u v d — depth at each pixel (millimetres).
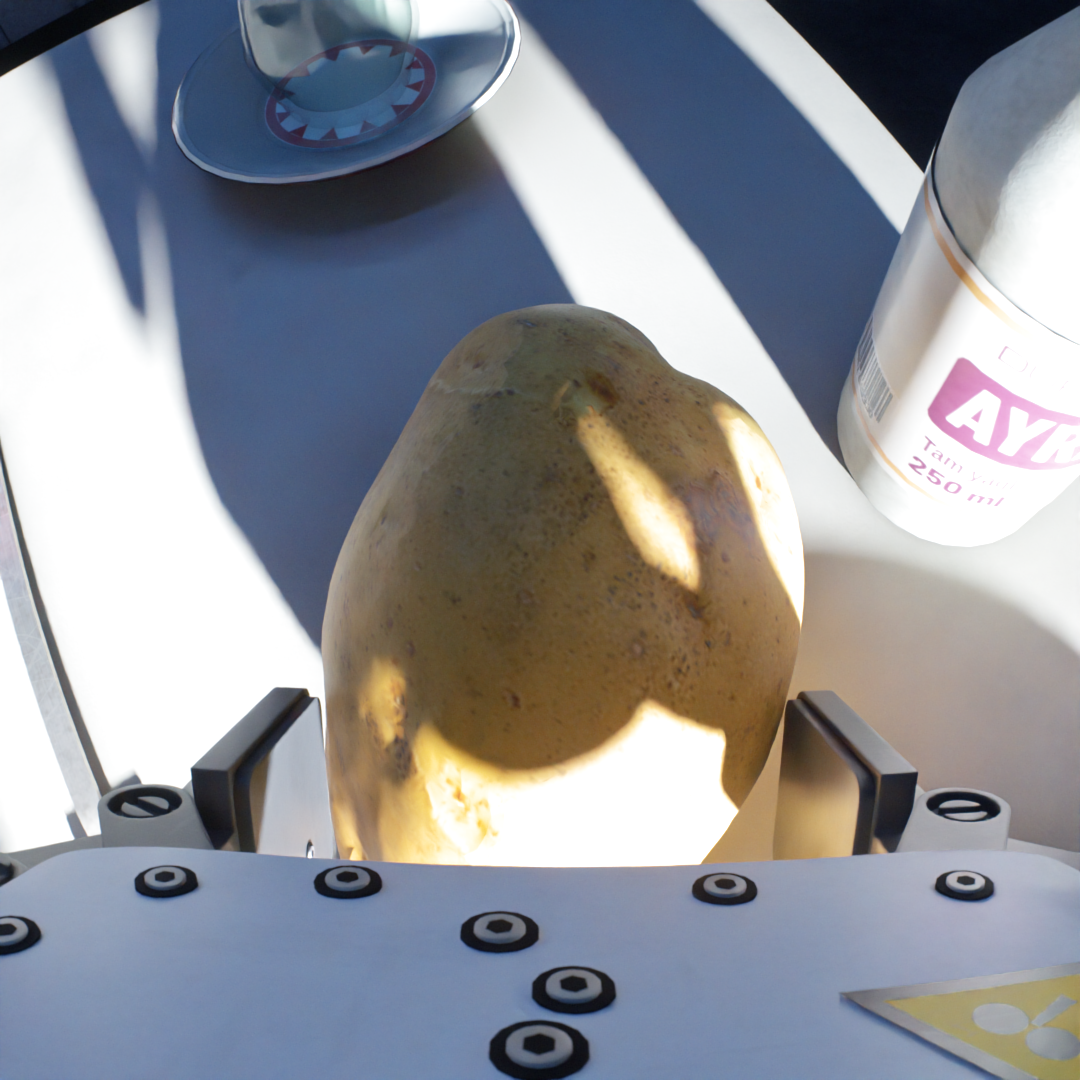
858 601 187
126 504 205
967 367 134
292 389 214
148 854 67
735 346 211
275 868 66
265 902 59
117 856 65
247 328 222
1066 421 130
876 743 110
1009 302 116
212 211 239
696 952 52
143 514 203
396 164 240
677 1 266
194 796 98
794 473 199
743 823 171
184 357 220
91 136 261
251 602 194
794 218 226
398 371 214
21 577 191
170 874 60
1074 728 173
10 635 194
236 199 240
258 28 253
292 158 233
